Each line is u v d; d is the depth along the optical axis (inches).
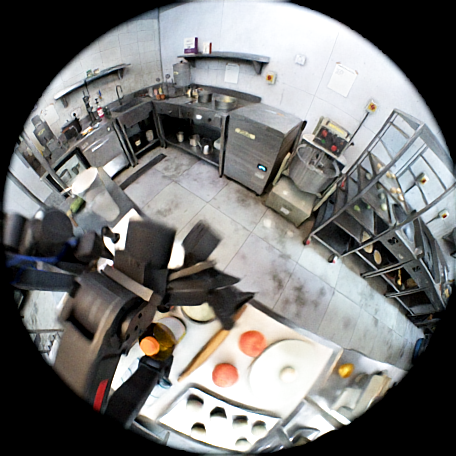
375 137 28.83
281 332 15.50
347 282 53.23
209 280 7.49
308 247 59.72
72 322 2.39
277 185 58.21
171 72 56.17
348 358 13.61
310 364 12.10
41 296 29.01
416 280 28.73
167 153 78.98
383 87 17.10
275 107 51.38
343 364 12.94
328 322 44.70
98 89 35.46
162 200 63.10
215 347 13.15
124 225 19.97
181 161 76.15
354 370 12.11
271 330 15.60
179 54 43.59
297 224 61.31
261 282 51.36
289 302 48.46
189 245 7.06
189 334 14.53
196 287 7.22
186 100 50.14
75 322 2.53
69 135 33.22
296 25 15.94
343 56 18.03
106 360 2.34
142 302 4.58
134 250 5.18
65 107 26.18
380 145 33.32
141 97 56.46
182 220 59.58
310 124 48.42
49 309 28.27
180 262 18.64
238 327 15.58
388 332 38.90
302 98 41.36
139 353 12.07
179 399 9.13
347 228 43.49
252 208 65.79
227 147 54.53
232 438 6.06
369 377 10.39
